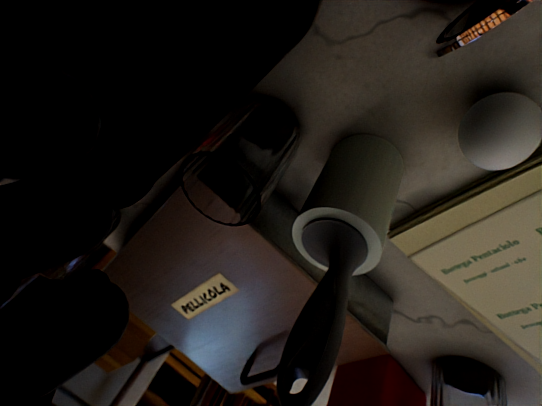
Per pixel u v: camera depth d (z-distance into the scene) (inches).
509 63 10.48
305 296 15.32
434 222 13.27
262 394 105.08
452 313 16.23
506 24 10.05
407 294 16.56
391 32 11.00
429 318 16.89
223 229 14.84
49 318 2.77
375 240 10.28
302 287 15.07
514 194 11.75
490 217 12.41
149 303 20.56
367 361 19.70
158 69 5.37
